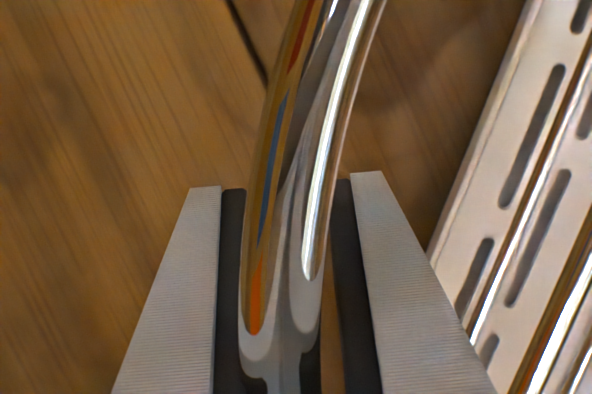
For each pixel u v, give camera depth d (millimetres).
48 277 313
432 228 296
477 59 284
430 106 289
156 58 294
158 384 83
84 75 298
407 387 80
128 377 84
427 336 85
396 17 284
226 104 295
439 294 90
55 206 307
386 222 101
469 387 79
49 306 315
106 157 302
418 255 95
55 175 305
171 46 293
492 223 278
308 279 81
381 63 288
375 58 287
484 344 300
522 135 272
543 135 271
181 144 299
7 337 319
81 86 298
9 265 313
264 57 291
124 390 82
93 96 299
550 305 162
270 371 82
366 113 291
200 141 298
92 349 316
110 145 301
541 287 280
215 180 300
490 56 284
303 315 82
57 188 306
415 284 92
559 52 266
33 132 303
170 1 290
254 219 80
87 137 302
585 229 159
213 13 290
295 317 81
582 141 270
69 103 300
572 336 282
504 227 278
